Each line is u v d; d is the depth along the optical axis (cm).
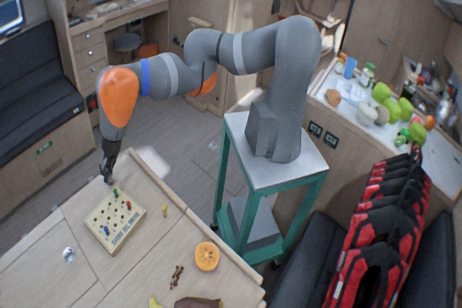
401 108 102.9
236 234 129.3
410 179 64.1
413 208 64.1
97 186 84.9
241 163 94.5
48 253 64.3
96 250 68.5
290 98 78.8
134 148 203.5
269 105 87.2
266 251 128.2
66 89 173.9
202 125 232.0
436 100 134.2
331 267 89.7
